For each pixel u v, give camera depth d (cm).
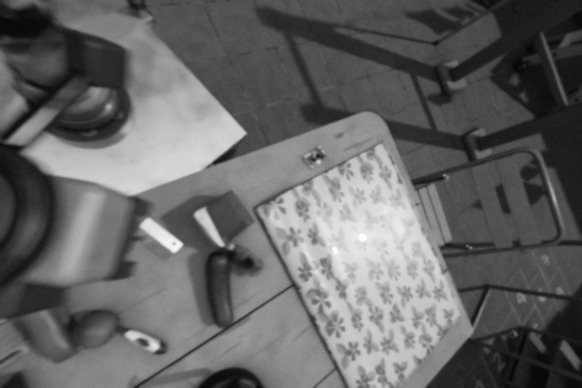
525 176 244.0
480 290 199.6
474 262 200.2
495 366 197.4
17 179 11.1
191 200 52.0
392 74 185.0
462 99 216.1
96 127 53.4
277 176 60.3
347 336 60.5
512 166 96.8
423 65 200.2
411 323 71.5
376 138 74.1
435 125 198.4
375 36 182.1
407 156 182.5
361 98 170.6
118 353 44.5
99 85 14.2
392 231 72.2
